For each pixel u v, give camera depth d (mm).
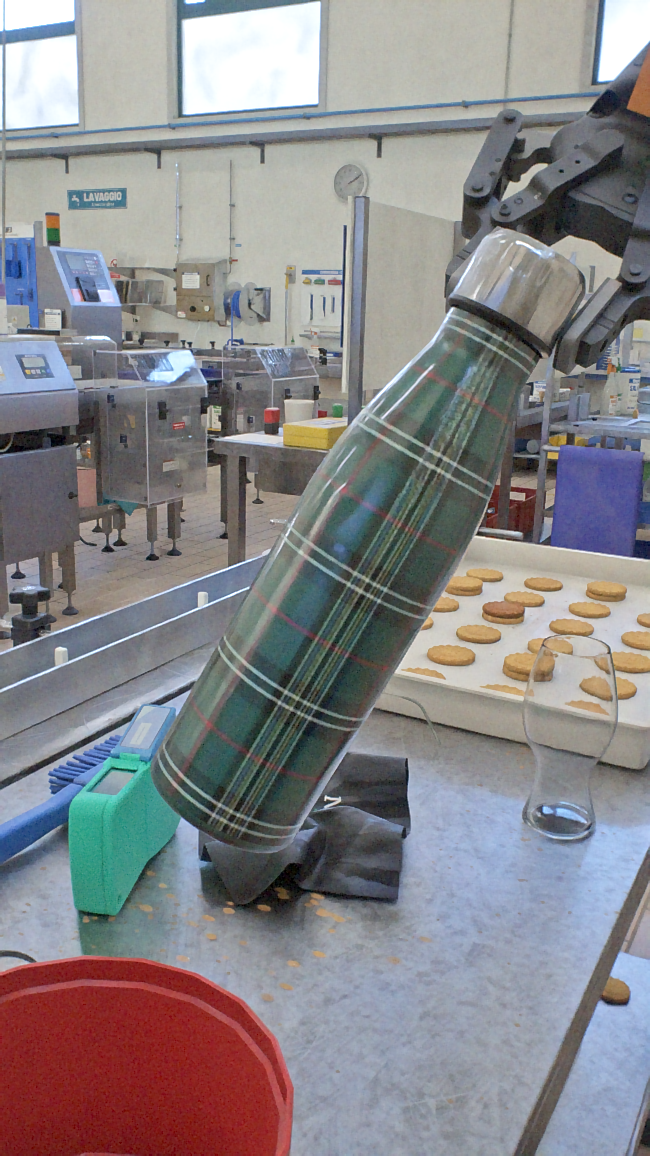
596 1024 1402
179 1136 435
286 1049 517
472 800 787
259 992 559
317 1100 484
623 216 408
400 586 376
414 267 2907
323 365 6676
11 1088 426
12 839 675
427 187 8366
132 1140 443
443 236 3058
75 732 889
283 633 381
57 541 3952
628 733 840
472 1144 461
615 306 389
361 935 613
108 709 942
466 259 401
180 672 1042
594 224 421
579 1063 1327
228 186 9288
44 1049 430
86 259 5124
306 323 9198
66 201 10249
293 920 626
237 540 2937
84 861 609
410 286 2902
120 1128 442
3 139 4808
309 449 2716
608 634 1192
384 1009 548
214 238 9488
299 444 2760
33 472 3778
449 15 7962
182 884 661
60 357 3889
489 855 708
